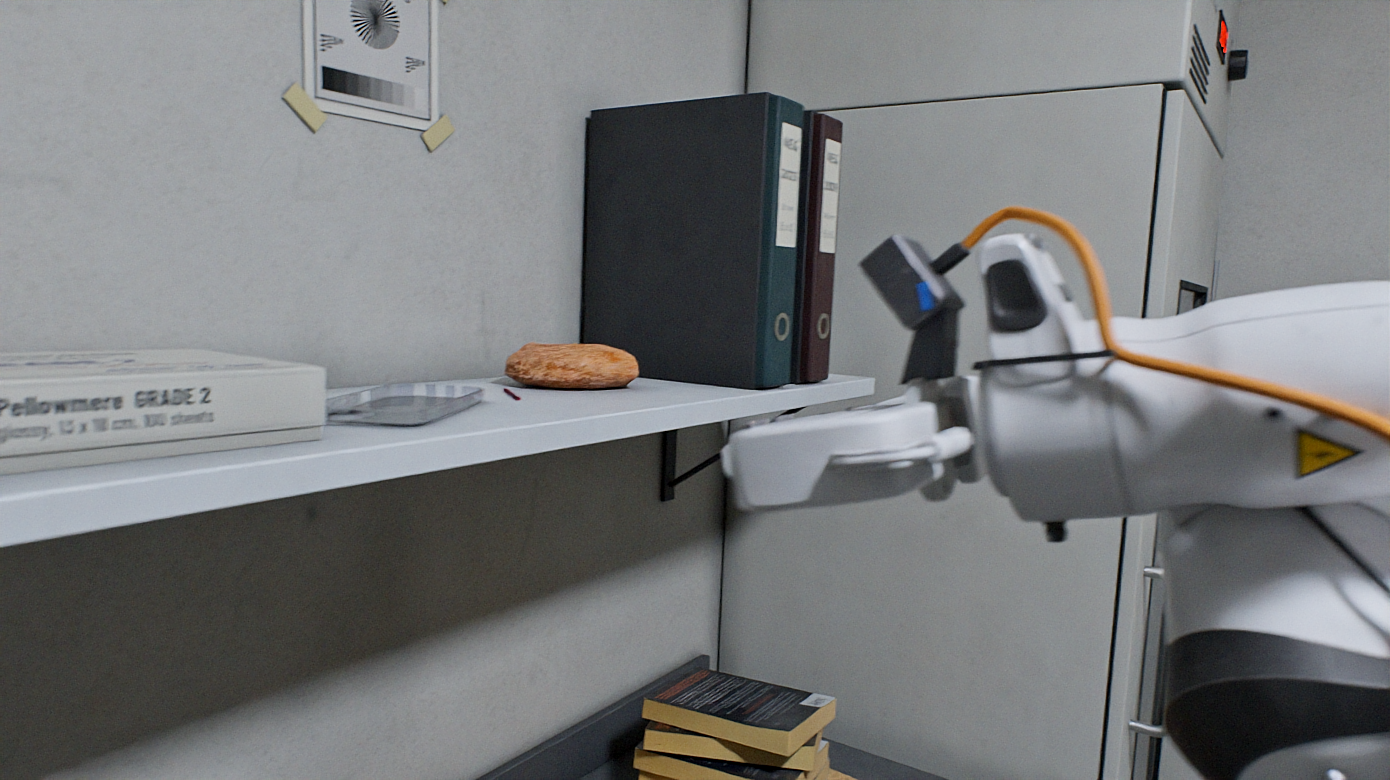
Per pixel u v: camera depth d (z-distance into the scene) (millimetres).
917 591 1107
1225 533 388
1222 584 374
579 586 1015
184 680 655
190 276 632
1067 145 980
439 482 834
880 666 1141
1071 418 372
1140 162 942
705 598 1242
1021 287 391
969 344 1053
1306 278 1373
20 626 566
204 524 657
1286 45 1368
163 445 431
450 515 849
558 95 915
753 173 836
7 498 348
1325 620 341
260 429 466
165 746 648
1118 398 364
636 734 1107
